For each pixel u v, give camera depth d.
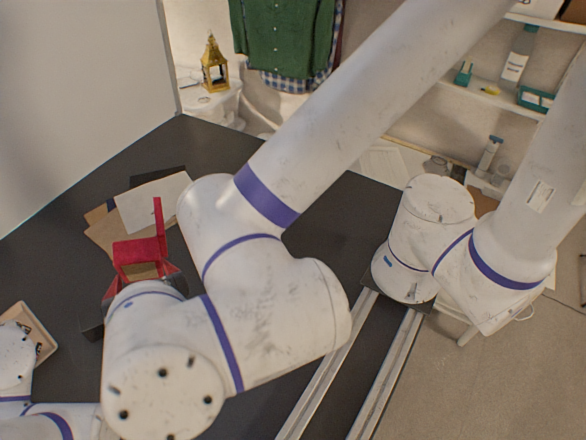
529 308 1.872
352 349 0.836
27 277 0.964
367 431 0.671
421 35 0.305
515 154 1.390
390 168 1.509
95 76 1.135
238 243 0.351
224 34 1.778
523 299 0.560
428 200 0.705
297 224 1.110
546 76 1.131
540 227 0.459
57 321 0.871
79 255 1.022
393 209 1.159
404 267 0.812
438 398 1.557
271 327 0.296
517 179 0.473
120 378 0.238
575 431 1.419
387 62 0.316
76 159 1.217
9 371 0.460
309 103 0.351
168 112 1.529
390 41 0.314
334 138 0.341
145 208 1.146
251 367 0.290
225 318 0.292
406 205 0.724
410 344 0.799
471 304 0.629
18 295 0.920
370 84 0.323
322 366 0.768
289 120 0.364
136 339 0.266
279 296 0.310
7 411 0.446
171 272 0.494
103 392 0.241
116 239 1.057
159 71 1.376
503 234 0.521
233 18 1.413
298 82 1.566
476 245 0.573
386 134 1.695
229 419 0.725
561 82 1.107
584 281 1.992
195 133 1.463
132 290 0.363
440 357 1.697
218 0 1.646
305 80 1.550
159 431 0.259
